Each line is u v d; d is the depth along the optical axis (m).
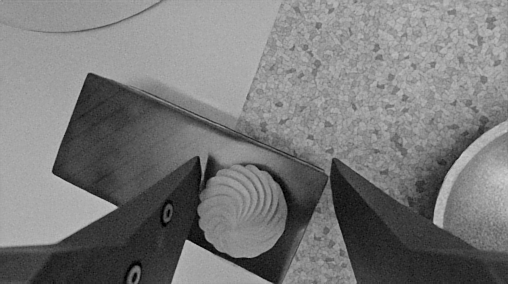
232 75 0.176
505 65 0.154
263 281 0.175
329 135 0.167
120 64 0.186
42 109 0.194
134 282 0.078
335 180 0.118
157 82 0.183
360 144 0.164
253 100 0.172
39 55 0.194
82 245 0.067
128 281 0.075
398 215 0.084
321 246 0.168
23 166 0.196
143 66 0.184
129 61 0.185
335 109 0.166
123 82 0.186
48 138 0.194
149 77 0.184
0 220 0.199
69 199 0.192
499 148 0.146
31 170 0.196
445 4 0.158
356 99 0.164
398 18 0.161
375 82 0.163
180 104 0.181
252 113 0.173
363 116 0.164
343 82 0.165
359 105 0.164
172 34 0.181
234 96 0.176
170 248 0.099
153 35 0.183
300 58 0.168
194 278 0.181
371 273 0.091
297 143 0.169
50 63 0.193
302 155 0.169
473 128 0.156
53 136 0.193
